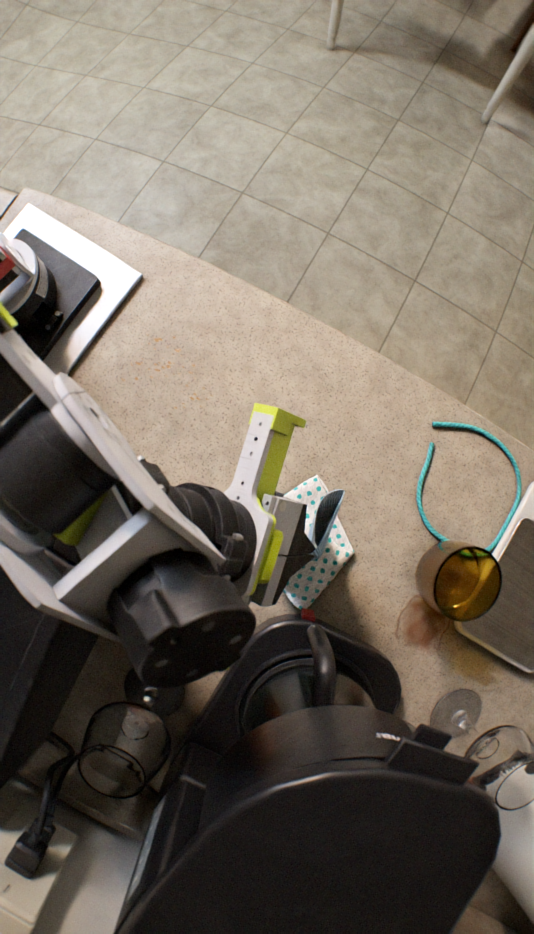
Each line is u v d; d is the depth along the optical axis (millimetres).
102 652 557
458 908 221
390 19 1591
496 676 552
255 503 336
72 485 210
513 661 538
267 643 518
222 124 1549
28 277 485
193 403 573
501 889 528
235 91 1560
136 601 225
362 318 1503
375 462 568
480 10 1596
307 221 1523
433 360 1495
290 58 1572
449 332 1500
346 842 226
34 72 1583
